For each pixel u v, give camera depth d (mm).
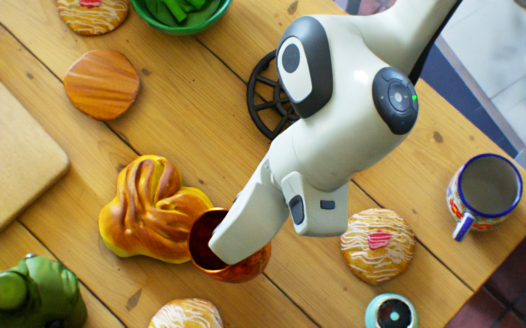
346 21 1292
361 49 1260
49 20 1654
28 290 1352
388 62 1309
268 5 1663
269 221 1328
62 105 1620
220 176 1596
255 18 1658
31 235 1571
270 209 1337
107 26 1640
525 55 1722
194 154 1604
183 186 1574
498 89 1708
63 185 1590
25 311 1353
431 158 1606
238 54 1643
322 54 1254
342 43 1258
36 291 1377
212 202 1586
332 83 1248
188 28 1560
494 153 1609
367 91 1215
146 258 1564
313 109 1265
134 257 1565
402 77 1244
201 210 1537
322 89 1249
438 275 1563
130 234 1528
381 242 1546
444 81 2250
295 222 1303
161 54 1642
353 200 1589
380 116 1214
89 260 1563
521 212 1587
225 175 1596
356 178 1597
